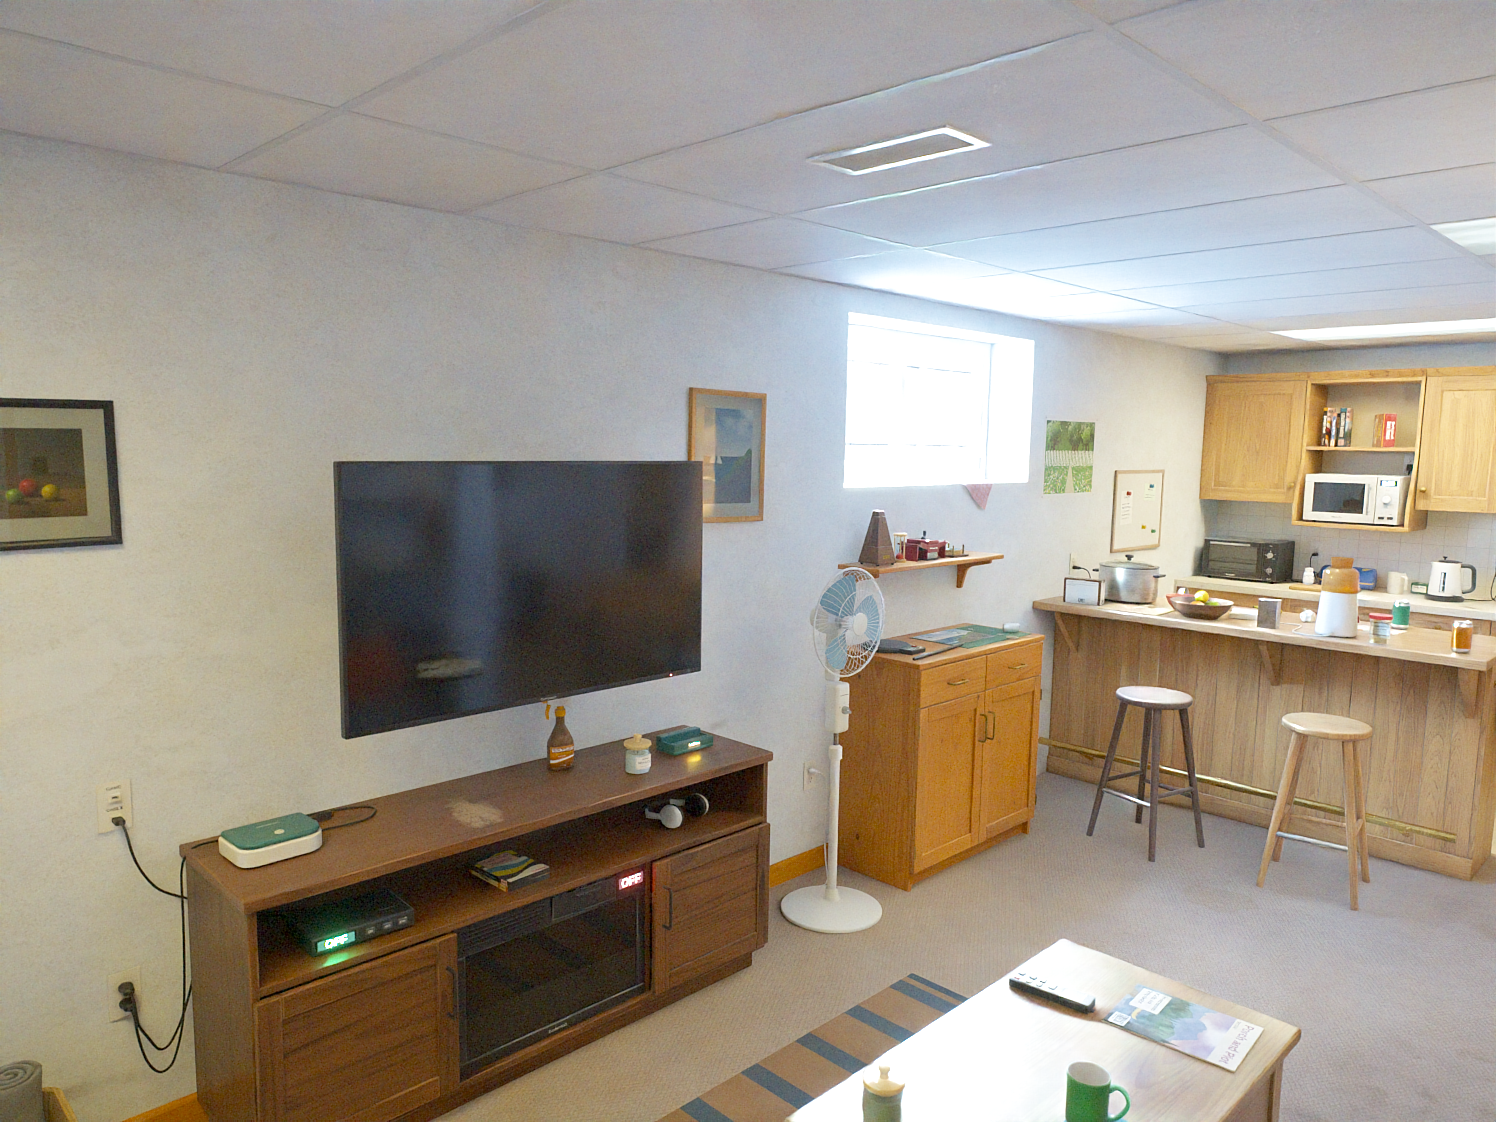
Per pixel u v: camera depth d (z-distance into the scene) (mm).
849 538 4171
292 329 2570
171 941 2507
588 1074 2817
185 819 2503
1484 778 4183
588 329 3189
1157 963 3474
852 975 3364
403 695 2477
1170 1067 2114
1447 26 1489
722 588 3698
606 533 2857
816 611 3529
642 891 3019
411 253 2767
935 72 1707
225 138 2154
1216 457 6485
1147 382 5914
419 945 2496
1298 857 4399
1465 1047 3012
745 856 3274
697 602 3121
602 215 2835
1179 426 6274
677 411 3472
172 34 1596
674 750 3246
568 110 1935
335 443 2672
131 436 2345
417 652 2492
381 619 2420
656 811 3358
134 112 1989
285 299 2551
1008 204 2630
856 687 4108
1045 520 5254
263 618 2587
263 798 2629
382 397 2749
